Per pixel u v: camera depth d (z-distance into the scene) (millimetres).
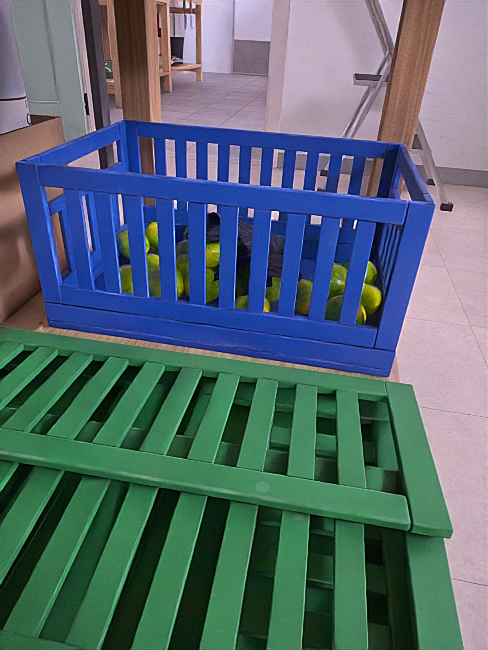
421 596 320
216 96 4477
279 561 336
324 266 590
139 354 524
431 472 388
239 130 844
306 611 331
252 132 841
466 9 1866
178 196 575
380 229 891
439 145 2142
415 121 833
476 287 1313
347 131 2107
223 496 359
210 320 664
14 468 395
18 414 421
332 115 2159
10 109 838
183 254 804
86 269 659
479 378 962
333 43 2010
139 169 917
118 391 553
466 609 573
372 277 814
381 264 836
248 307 642
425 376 959
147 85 885
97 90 943
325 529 386
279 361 680
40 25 2107
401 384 503
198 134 860
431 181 2171
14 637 291
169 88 4517
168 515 388
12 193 811
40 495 372
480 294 1278
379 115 2123
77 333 716
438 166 2187
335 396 487
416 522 341
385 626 325
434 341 1071
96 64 886
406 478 380
